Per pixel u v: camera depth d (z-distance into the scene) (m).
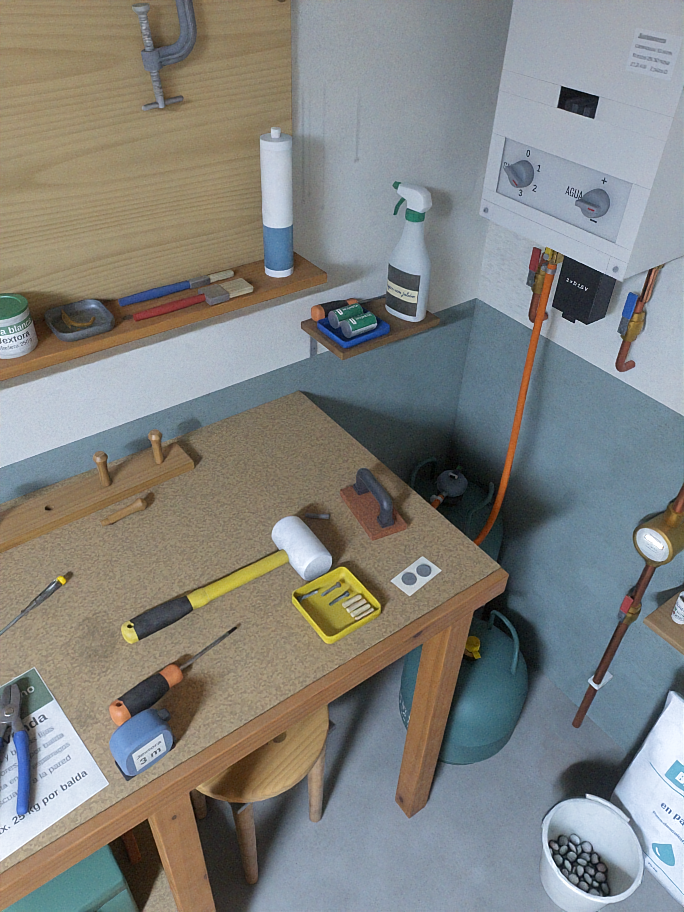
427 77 1.253
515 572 1.931
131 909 1.313
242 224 1.173
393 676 1.975
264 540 1.161
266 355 1.384
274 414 1.421
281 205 1.106
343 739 1.830
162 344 1.230
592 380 1.481
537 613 1.917
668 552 1.374
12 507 1.202
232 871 1.587
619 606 1.654
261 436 1.367
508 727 1.674
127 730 0.833
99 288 1.086
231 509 1.213
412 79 1.237
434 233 1.475
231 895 1.550
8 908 1.189
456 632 1.229
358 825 1.669
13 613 1.037
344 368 1.536
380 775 1.761
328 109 1.172
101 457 1.178
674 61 0.911
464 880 1.585
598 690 1.825
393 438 1.784
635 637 1.648
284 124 1.120
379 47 1.165
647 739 1.470
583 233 1.114
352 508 1.208
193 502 1.224
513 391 1.685
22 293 1.021
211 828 1.655
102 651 0.992
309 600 1.067
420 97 1.268
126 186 1.026
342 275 1.388
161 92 0.963
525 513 1.809
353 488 1.239
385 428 1.741
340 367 1.527
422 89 1.261
